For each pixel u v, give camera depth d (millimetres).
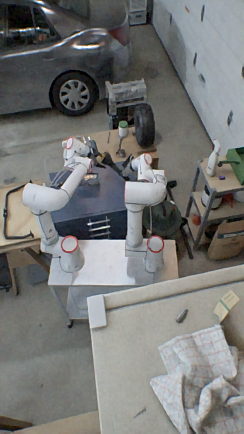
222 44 3224
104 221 2100
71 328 2552
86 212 2106
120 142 2768
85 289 2412
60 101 3998
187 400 815
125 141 2784
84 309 2407
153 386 850
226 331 948
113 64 3774
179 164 3653
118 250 2042
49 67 3603
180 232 3089
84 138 2809
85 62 3649
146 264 1936
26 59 3484
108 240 2089
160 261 1905
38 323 2581
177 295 1035
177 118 4168
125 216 2181
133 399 846
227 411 819
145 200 1532
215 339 917
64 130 4065
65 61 3617
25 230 2196
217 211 2637
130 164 2040
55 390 2287
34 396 2266
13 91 3725
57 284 1908
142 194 1522
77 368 2372
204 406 785
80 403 2235
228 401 812
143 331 952
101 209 2119
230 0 2942
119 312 989
